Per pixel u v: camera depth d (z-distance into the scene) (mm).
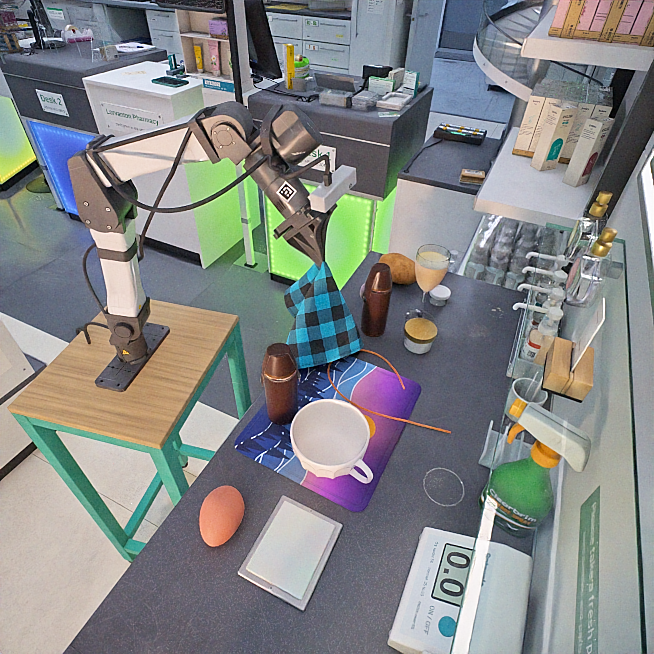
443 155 1941
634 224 674
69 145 2584
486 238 1149
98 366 953
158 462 864
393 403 788
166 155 644
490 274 1138
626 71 1171
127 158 649
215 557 591
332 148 1881
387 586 570
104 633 525
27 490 1599
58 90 2340
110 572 1405
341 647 521
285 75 1996
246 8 1808
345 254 2217
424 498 660
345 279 2318
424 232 1904
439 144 2040
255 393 1958
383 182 1877
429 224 1870
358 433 693
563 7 761
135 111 2147
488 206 992
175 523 623
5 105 3293
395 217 1922
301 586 558
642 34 738
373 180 1892
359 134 1795
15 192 3331
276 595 555
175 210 572
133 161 652
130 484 1627
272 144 627
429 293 1035
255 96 1917
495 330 944
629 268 623
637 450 408
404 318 966
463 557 546
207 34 1890
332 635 529
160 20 4629
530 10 1673
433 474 690
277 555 585
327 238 2205
